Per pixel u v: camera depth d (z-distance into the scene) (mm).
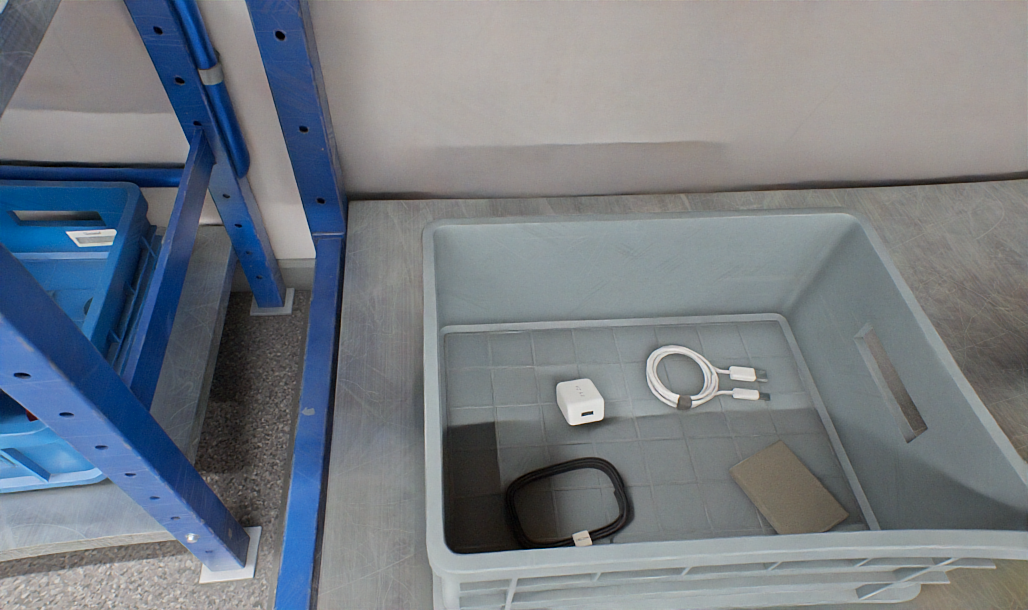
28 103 713
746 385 668
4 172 742
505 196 869
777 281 671
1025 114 847
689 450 620
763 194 859
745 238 612
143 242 722
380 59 696
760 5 687
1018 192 879
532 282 637
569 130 791
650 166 850
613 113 777
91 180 750
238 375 884
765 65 745
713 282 663
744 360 686
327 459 649
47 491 643
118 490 645
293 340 922
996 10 730
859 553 426
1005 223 845
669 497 593
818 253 638
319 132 677
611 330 700
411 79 717
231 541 691
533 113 766
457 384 649
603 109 771
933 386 514
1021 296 775
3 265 356
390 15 659
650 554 406
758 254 633
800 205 850
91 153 765
